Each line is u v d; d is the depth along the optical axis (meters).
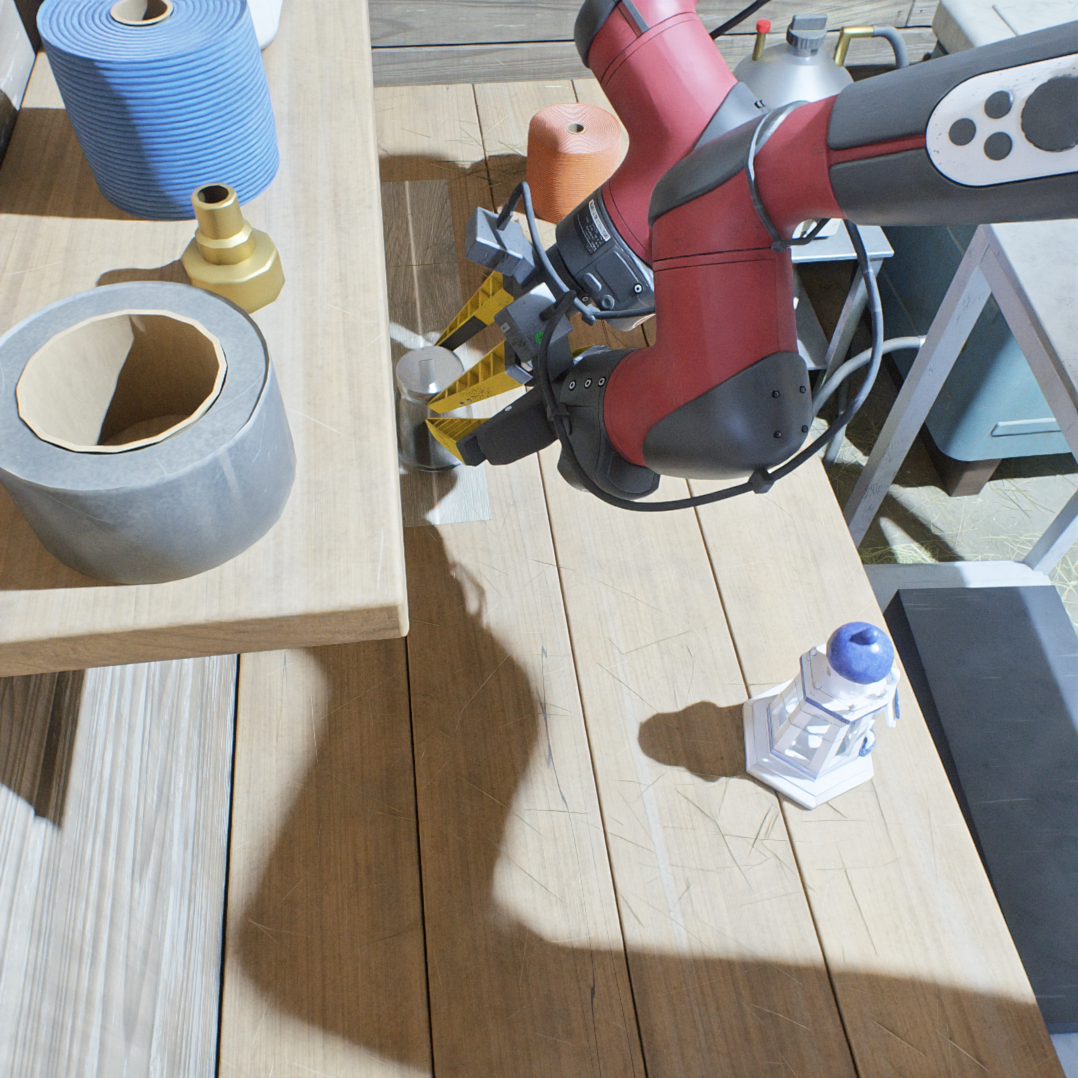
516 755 0.789
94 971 0.467
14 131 0.452
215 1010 0.672
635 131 0.717
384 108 1.342
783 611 0.878
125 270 0.396
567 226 0.765
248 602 0.305
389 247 1.164
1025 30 1.679
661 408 0.608
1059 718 1.496
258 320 0.381
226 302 0.318
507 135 1.313
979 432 1.858
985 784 1.429
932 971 0.701
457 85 1.382
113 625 0.299
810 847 0.752
